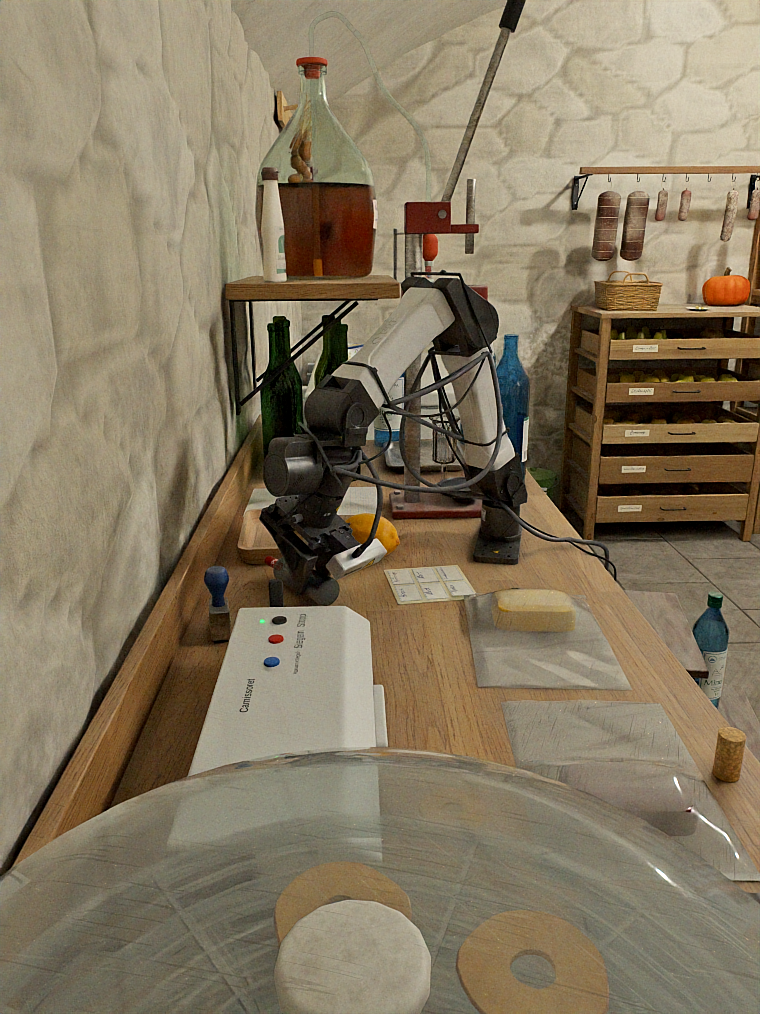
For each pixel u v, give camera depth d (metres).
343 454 1.022
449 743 0.785
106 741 0.690
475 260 3.841
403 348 1.042
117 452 0.847
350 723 0.690
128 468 0.885
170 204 1.074
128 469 0.884
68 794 0.609
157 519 1.013
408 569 1.207
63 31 0.683
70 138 0.698
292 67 2.565
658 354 3.490
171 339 1.074
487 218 3.783
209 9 1.459
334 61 2.869
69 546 0.679
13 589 0.590
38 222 0.651
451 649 0.968
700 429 3.603
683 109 3.656
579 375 3.950
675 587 3.284
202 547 1.138
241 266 1.814
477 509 1.433
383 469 1.755
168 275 1.055
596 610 1.069
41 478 0.632
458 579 1.167
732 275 3.687
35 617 0.622
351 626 0.868
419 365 1.396
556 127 3.669
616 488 4.040
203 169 1.397
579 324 3.894
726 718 1.932
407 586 1.144
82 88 0.732
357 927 0.229
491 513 1.280
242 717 0.693
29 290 0.614
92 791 0.652
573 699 0.860
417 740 0.790
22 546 0.595
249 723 0.684
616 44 3.565
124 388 0.864
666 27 3.549
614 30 3.543
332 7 2.249
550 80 3.606
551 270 3.864
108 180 0.821
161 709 0.847
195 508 1.236
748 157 3.725
